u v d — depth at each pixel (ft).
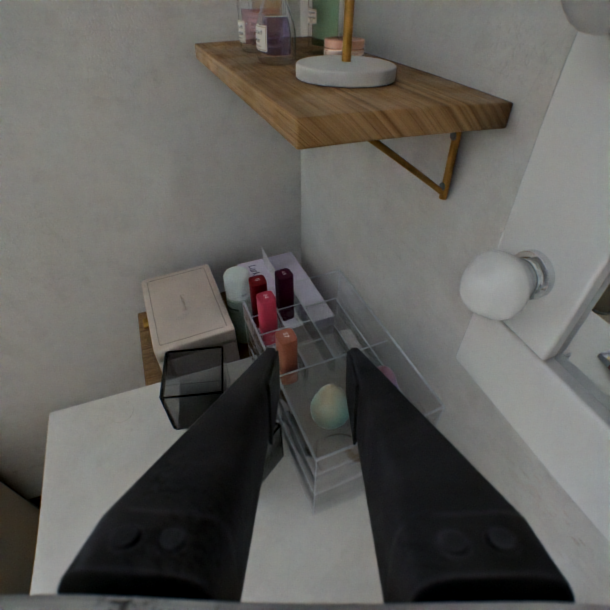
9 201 1.904
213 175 2.265
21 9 1.481
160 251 2.452
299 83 0.974
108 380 2.978
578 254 0.702
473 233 1.168
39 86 1.653
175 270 2.586
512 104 0.893
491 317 0.772
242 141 2.197
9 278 2.159
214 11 1.722
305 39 1.701
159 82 1.833
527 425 0.939
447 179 1.176
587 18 0.452
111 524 0.196
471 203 1.141
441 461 0.252
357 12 1.405
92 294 2.451
